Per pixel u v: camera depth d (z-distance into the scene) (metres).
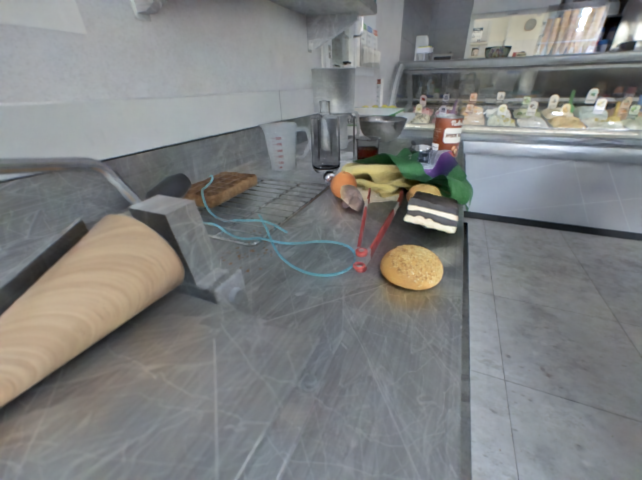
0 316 0.133
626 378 1.196
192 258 0.201
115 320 0.154
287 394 0.135
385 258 0.348
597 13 2.088
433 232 0.459
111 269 0.149
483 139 2.266
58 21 0.442
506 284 1.763
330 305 0.312
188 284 0.212
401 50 2.683
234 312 0.183
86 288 0.142
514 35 8.352
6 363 0.122
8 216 0.413
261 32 0.868
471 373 1.228
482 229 2.426
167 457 0.112
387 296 0.324
